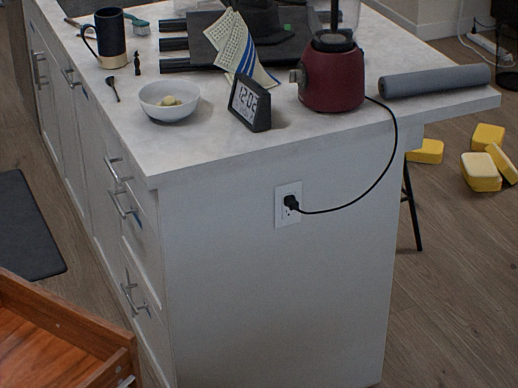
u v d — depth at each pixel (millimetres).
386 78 2044
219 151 1874
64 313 1760
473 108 2076
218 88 2136
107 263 2776
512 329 2695
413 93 2070
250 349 2216
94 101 2149
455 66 2101
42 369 1744
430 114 2028
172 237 1922
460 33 4739
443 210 3275
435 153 3531
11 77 4396
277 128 1955
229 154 1863
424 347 2644
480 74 2098
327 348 2339
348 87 1967
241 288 2089
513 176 3370
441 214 3253
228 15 1989
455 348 2634
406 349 2640
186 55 2312
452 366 2568
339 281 2217
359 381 2479
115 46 2216
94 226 2863
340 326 2313
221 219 1952
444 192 3381
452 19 4682
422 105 2040
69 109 2722
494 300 2820
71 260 3064
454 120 3884
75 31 2491
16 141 3812
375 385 2515
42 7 2682
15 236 3175
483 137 3639
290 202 1967
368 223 2150
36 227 3223
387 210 2154
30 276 2971
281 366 2301
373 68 2220
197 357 2153
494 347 2629
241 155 1867
